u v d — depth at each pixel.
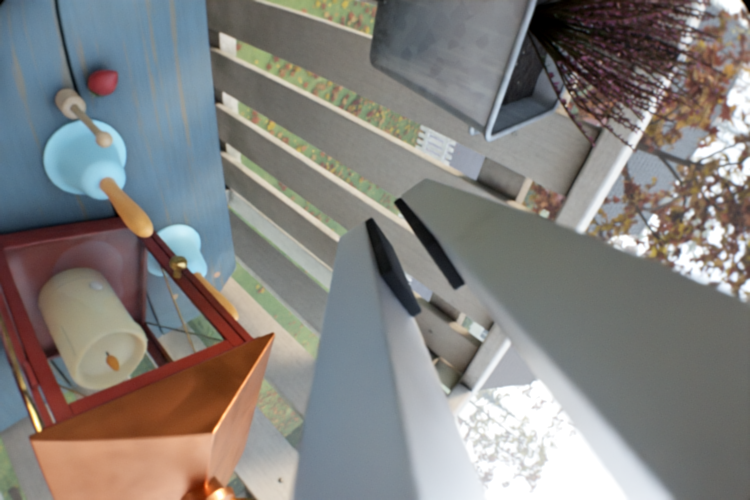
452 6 0.286
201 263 0.471
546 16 0.292
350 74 0.645
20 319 0.255
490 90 0.291
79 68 0.305
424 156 0.623
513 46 0.263
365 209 0.762
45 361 0.238
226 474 0.345
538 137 0.481
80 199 0.369
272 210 1.013
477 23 0.277
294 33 0.691
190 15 0.352
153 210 0.444
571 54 0.286
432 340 0.791
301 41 0.688
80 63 0.303
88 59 0.307
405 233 0.715
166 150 0.415
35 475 0.504
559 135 0.462
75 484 0.219
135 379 0.255
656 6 0.246
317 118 0.746
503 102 0.373
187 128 0.420
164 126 0.398
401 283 0.055
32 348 0.241
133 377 0.256
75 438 0.198
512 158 0.517
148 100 0.370
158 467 0.236
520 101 0.406
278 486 0.576
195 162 0.452
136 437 0.214
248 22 0.764
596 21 0.263
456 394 0.726
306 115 0.765
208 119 0.434
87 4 0.280
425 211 0.061
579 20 0.267
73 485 0.219
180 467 0.243
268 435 0.633
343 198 0.794
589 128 0.435
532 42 0.313
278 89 0.790
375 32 0.350
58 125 0.317
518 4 0.250
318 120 0.747
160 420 0.228
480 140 0.538
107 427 0.211
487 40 0.277
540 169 0.497
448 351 0.771
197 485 0.263
